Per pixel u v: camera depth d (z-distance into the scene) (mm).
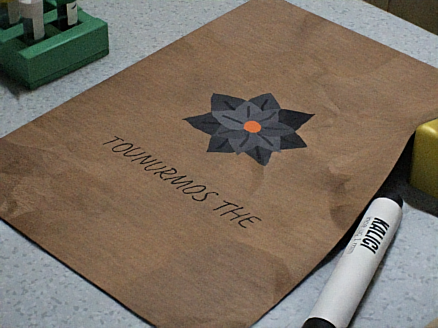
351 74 551
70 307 412
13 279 424
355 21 599
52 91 535
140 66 552
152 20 595
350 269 411
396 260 438
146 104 525
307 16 600
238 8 605
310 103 529
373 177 461
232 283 423
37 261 433
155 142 499
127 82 540
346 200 456
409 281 428
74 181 474
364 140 495
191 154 492
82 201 463
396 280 428
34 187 470
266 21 594
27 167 481
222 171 482
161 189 471
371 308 415
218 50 568
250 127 511
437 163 462
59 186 471
